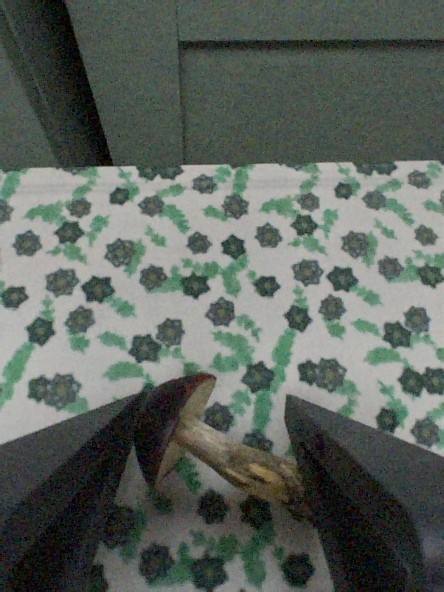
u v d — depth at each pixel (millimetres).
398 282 168
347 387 152
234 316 159
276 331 158
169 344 154
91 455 98
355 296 165
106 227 169
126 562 130
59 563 94
